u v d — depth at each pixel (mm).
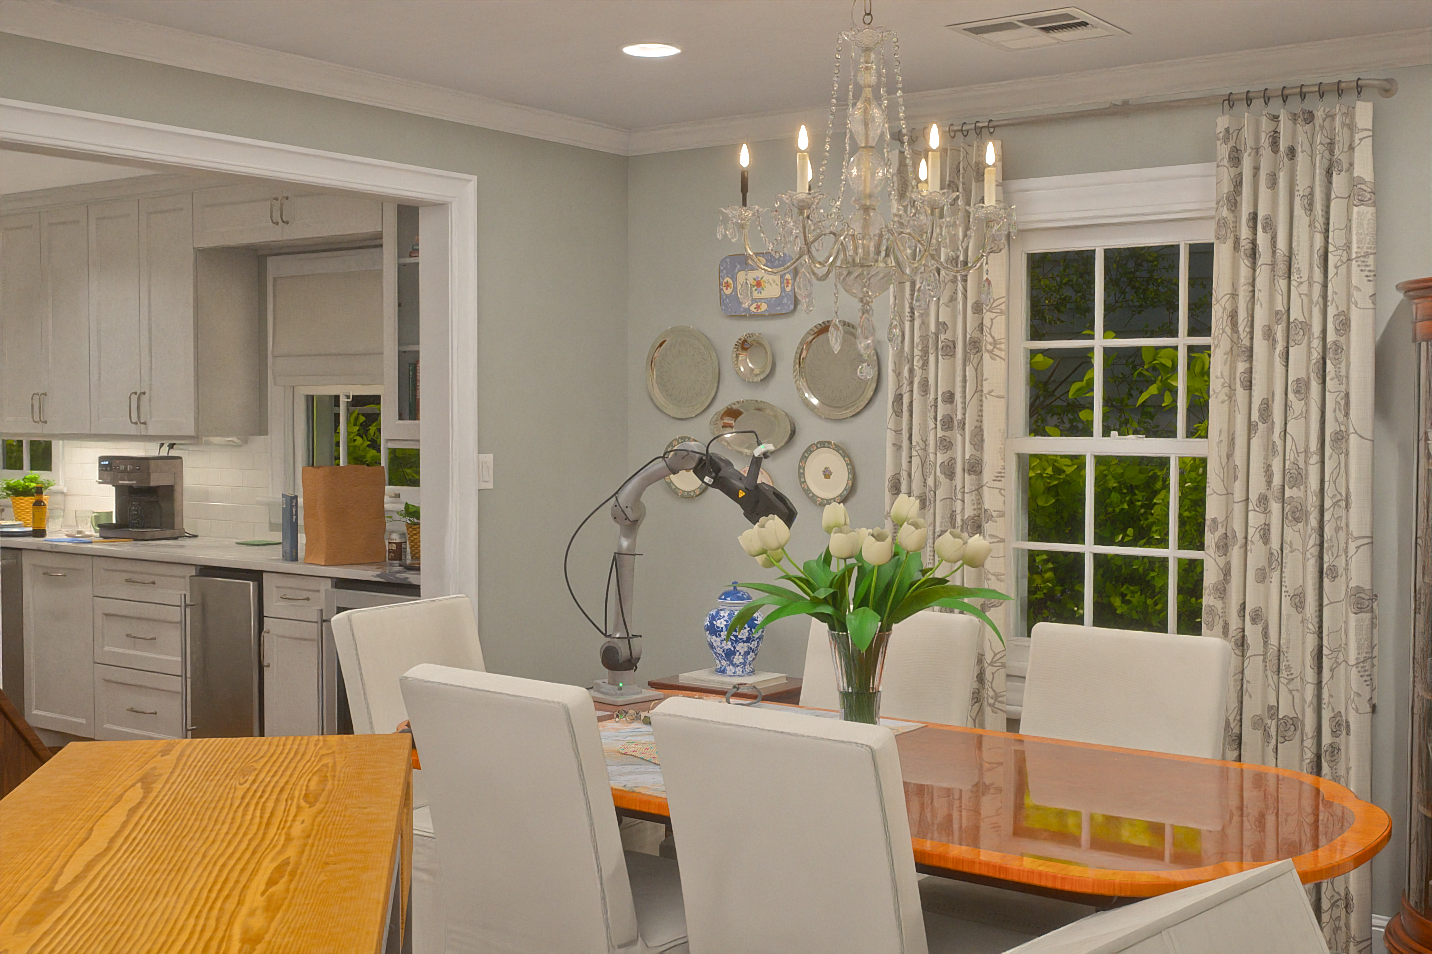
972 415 4916
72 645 6908
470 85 4990
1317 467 4326
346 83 4773
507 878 3133
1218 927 2167
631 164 5841
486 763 3077
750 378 5521
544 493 5541
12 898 1658
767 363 5476
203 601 6297
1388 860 4386
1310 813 2954
